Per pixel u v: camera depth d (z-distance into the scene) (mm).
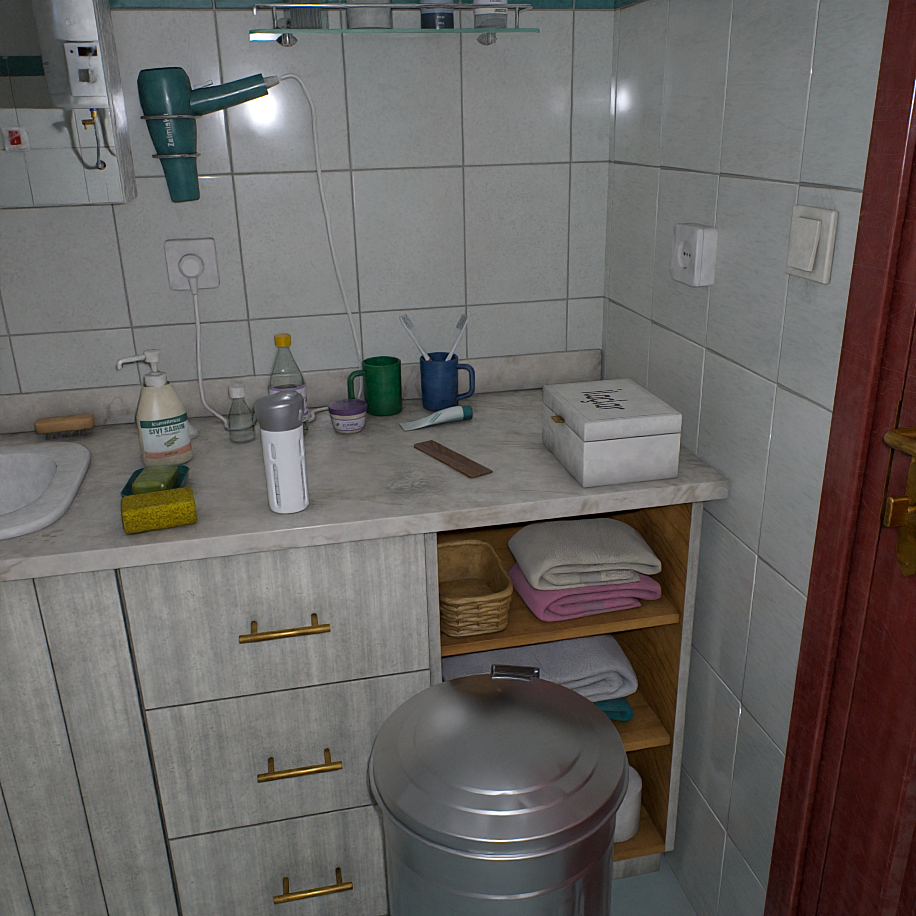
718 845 1484
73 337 1564
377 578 1275
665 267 1465
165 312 1582
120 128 1382
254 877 1417
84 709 1248
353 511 1240
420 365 1639
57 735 1253
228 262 1575
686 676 1489
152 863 1365
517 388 1762
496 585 1488
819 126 1030
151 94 1376
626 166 1580
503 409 1653
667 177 1426
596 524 1534
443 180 1606
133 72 1440
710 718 1467
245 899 1429
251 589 1239
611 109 1620
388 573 1276
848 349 1009
